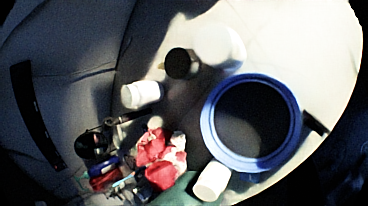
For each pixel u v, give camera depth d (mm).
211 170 206
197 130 274
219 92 215
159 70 297
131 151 507
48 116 263
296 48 122
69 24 180
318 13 62
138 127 415
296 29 110
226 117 223
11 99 92
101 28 272
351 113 301
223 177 194
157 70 301
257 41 160
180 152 253
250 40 167
